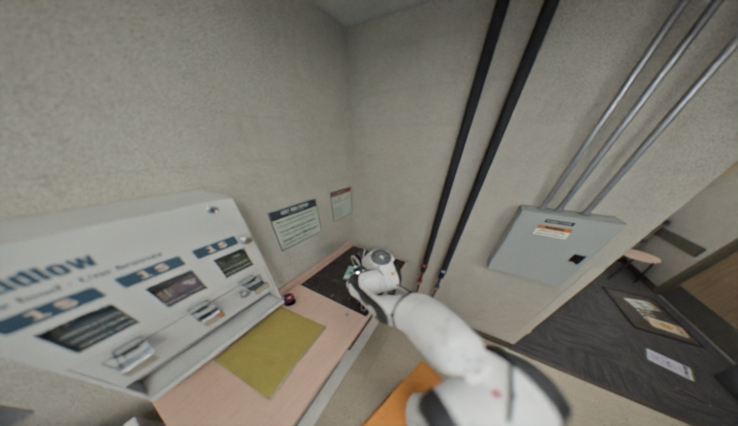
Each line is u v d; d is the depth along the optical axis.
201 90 0.550
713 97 0.555
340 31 0.874
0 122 0.343
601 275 2.405
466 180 1.003
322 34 0.804
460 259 1.296
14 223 0.355
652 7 0.527
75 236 0.335
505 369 0.279
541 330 1.690
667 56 0.555
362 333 1.411
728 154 0.594
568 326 1.730
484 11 0.671
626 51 0.582
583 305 1.956
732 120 0.560
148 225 0.409
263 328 0.907
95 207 0.441
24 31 0.335
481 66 0.704
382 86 0.952
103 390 0.589
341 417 1.144
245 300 0.696
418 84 0.877
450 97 0.847
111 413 0.625
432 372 0.772
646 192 0.720
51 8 0.347
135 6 0.417
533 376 0.269
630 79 0.578
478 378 0.272
